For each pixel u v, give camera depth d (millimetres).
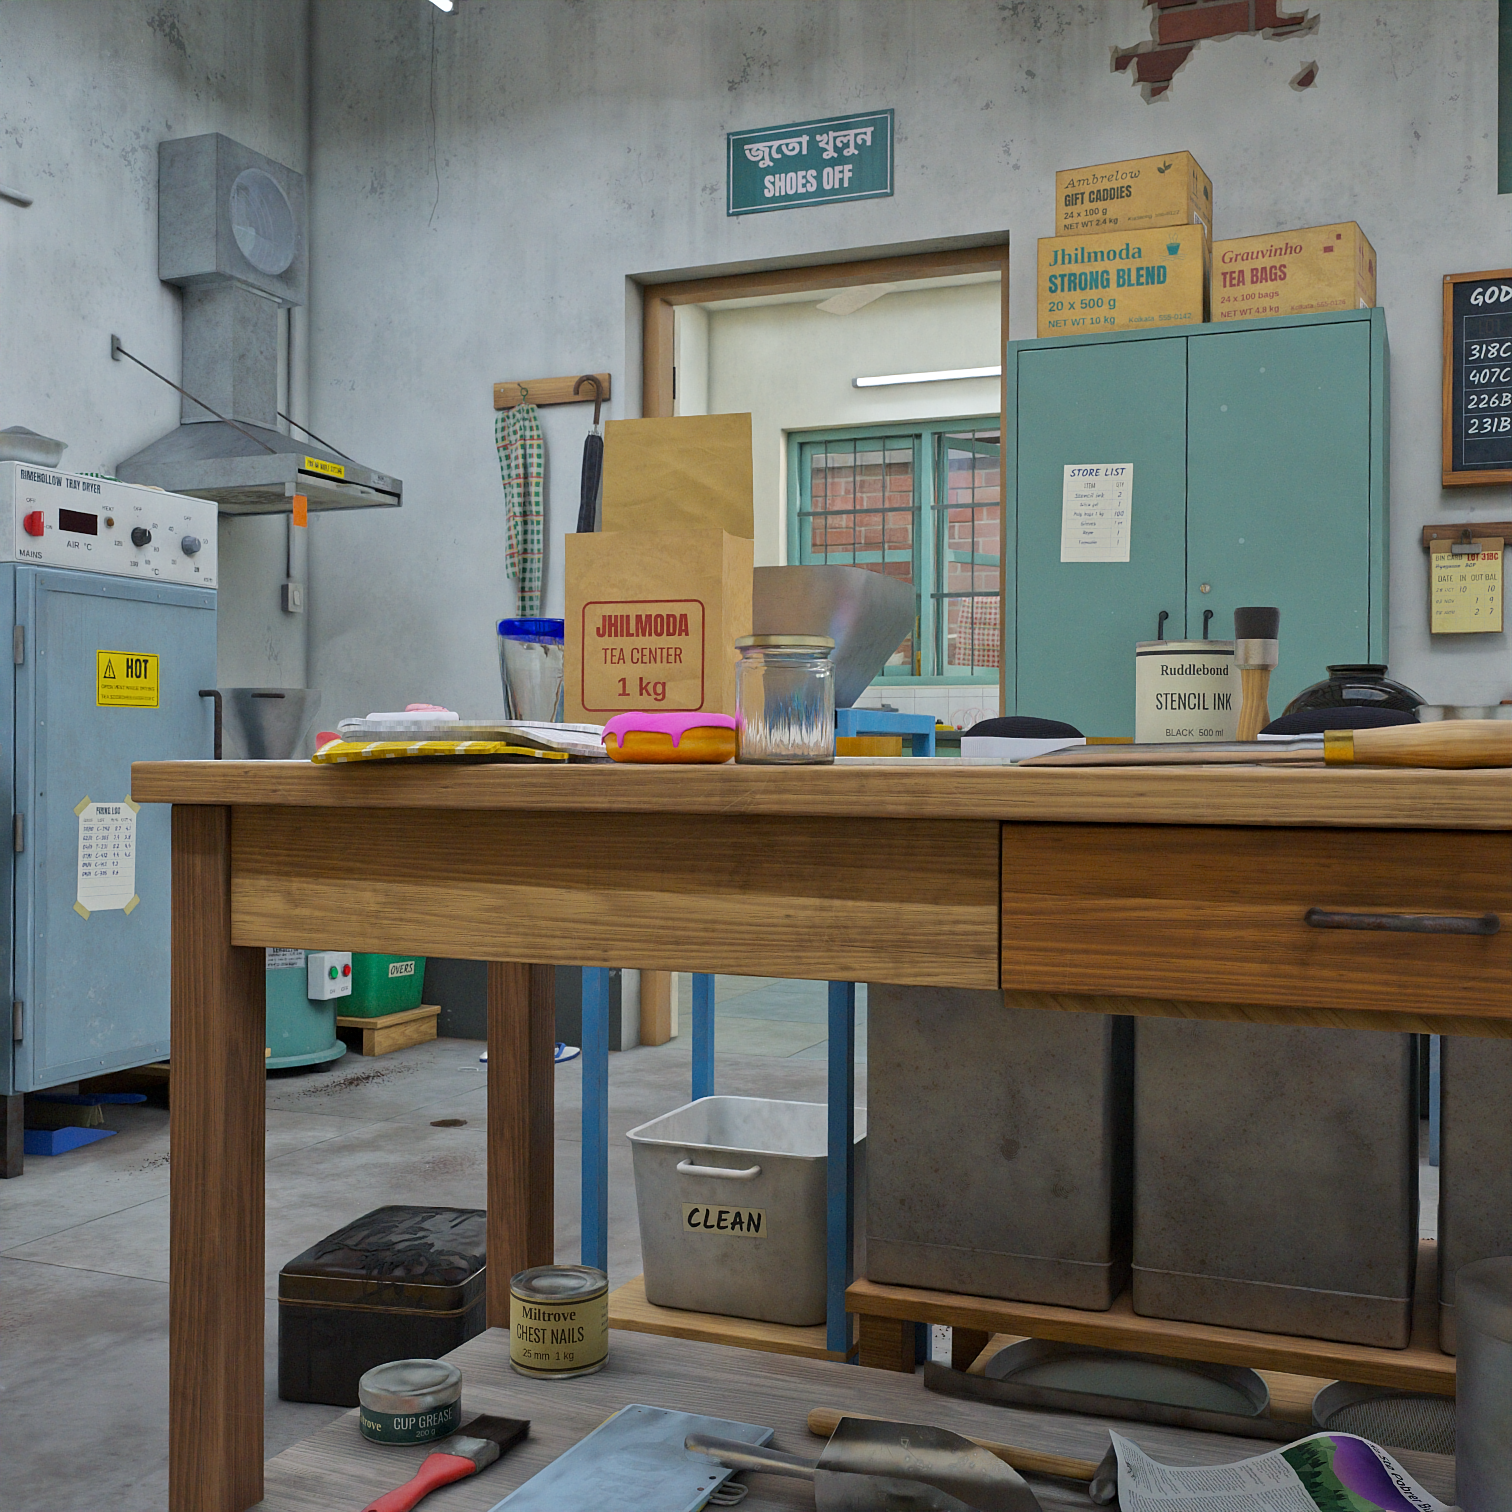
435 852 1285
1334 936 1032
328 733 1419
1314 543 3430
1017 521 3675
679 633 1503
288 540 4805
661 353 4601
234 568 4604
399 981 4546
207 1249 1358
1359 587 3397
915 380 7138
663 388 4613
